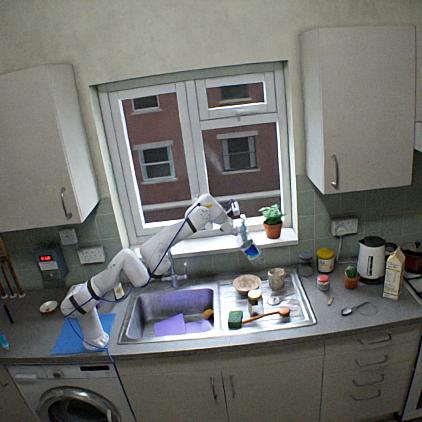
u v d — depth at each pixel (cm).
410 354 167.3
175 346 157.9
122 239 205.5
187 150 200.2
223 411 177.6
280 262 210.1
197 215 149.1
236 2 158.3
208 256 207.4
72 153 160.0
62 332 173.1
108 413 168.5
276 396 174.3
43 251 193.8
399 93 144.6
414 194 196.2
